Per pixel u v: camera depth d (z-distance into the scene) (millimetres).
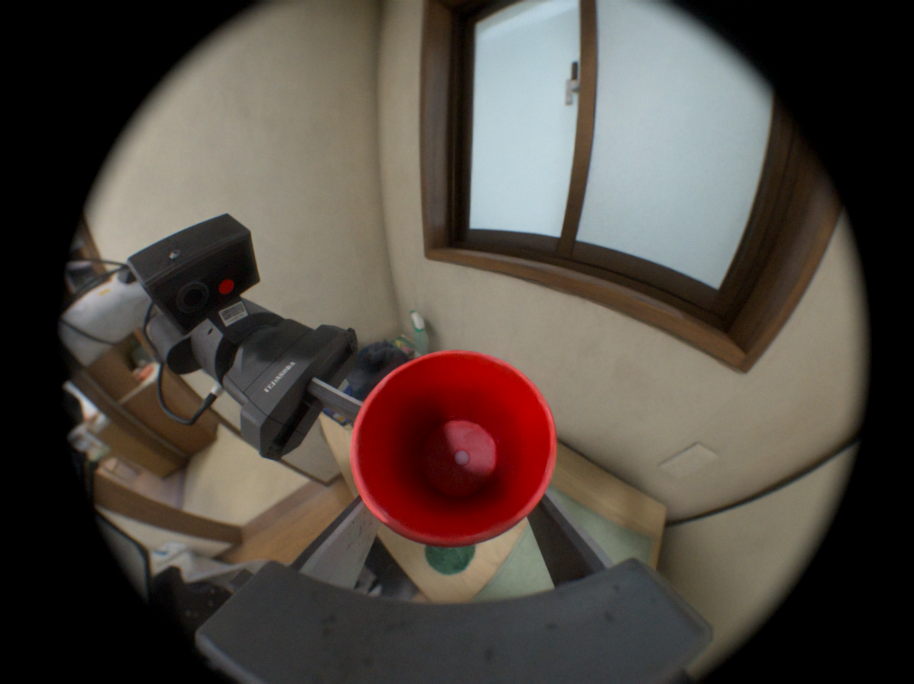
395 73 194
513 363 457
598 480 347
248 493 638
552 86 146
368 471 71
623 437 307
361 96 244
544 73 133
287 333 114
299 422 104
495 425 147
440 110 251
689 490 200
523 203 340
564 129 196
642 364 236
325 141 279
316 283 491
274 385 85
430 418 153
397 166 389
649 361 225
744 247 84
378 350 619
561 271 289
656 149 115
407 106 253
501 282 371
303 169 289
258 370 87
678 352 185
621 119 119
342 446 412
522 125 233
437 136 293
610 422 321
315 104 188
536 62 120
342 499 817
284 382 89
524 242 381
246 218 246
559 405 407
